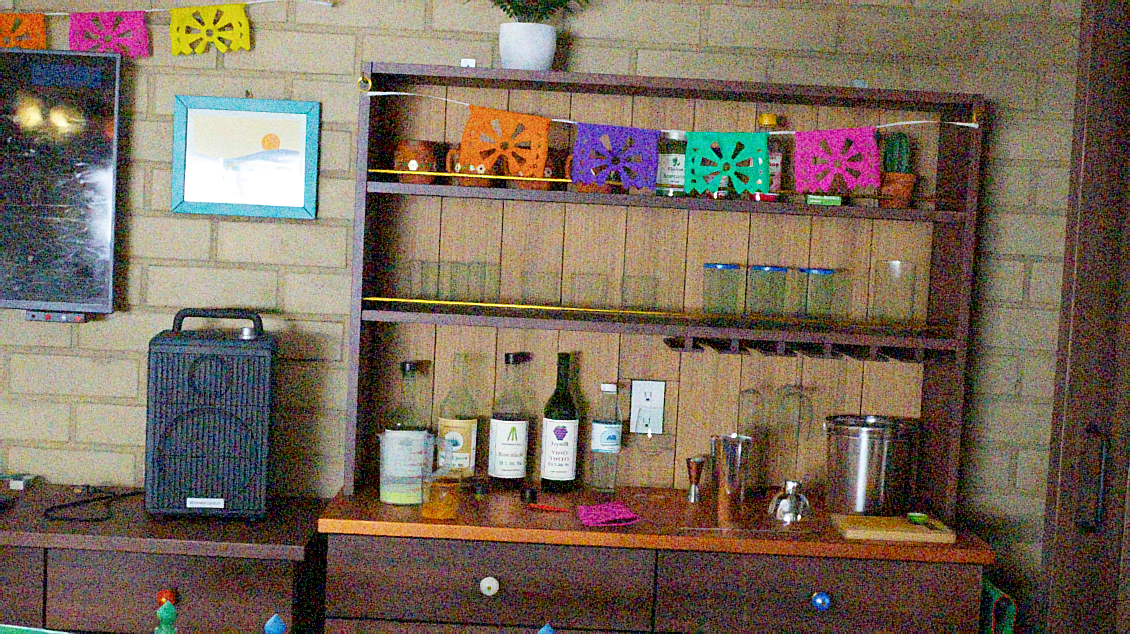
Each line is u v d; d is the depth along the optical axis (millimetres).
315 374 3266
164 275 3248
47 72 3136
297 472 3280
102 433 3269
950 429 3030
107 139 3147
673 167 3066
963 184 3024
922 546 2803
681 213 3234
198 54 3216
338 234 3246
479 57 3224
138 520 2950
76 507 3039
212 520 2987
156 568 2826
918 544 2818
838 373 3261
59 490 3201
